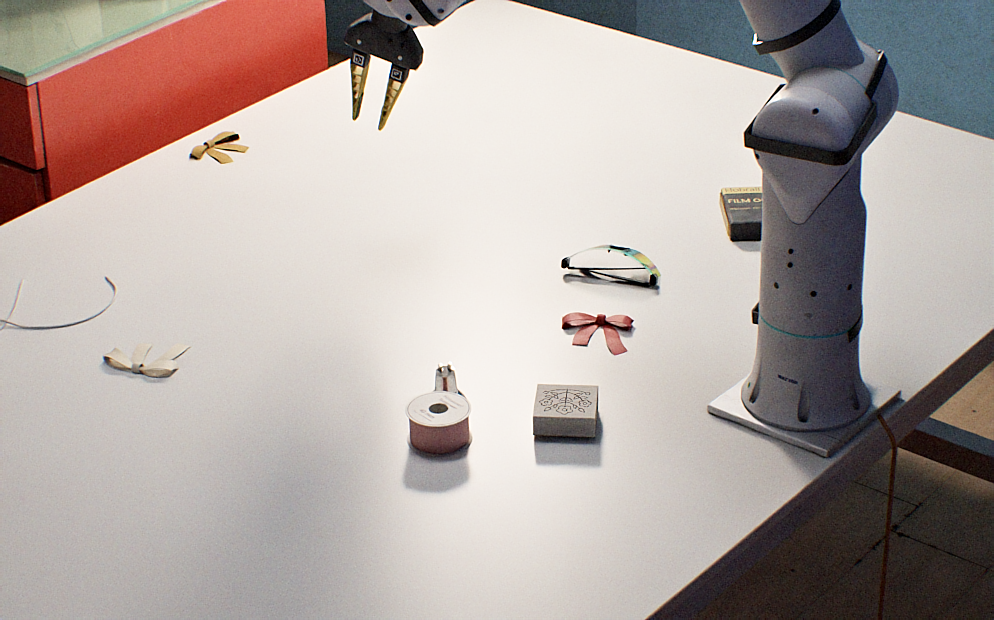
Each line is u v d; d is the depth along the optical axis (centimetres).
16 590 243.7
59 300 302.0
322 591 243.1
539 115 351.9
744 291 300.6
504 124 349.2
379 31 294.8
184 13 350.7
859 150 253.1
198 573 246.3
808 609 361.5
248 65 366.2
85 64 336.9
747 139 253.4
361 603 241.1
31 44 339.1
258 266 309.5
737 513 254.8
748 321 293.5
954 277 303.0
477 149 341.3
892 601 362.7
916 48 412.4
